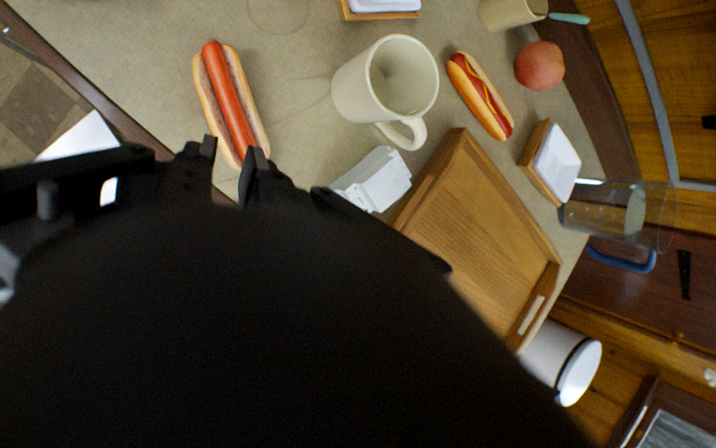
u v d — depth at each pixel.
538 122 0.515
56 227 0.055
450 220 0.445
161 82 0.280
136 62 0.266
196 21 0.284
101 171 0.072
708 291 0.661
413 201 0.400
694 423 1.057
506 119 0.435
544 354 1.317
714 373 0.907
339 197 0.123
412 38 0.283
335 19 0.344
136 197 0.092
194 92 0.296
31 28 0.211
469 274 0.478
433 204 0.428
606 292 1.161
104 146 0.377
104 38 0.248
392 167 0.326
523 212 0.481
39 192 0.053
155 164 0.099
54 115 0.849
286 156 0.347
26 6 0.204
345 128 0.371
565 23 0.433
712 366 0.906
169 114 0.289
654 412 1.252
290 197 0.090
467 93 0.409
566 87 0.542
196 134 0.304
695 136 0.415
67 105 0.865
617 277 1.004
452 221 0.447
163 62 0.278
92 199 0.072
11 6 0.196
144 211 0.065
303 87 0.343
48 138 0.851
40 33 0.217
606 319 1.333
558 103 0.535
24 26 0.207
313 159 0.360
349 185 0.333
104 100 0.259
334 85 0.341
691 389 1.145
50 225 0.055
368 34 0.364
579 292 1.365
